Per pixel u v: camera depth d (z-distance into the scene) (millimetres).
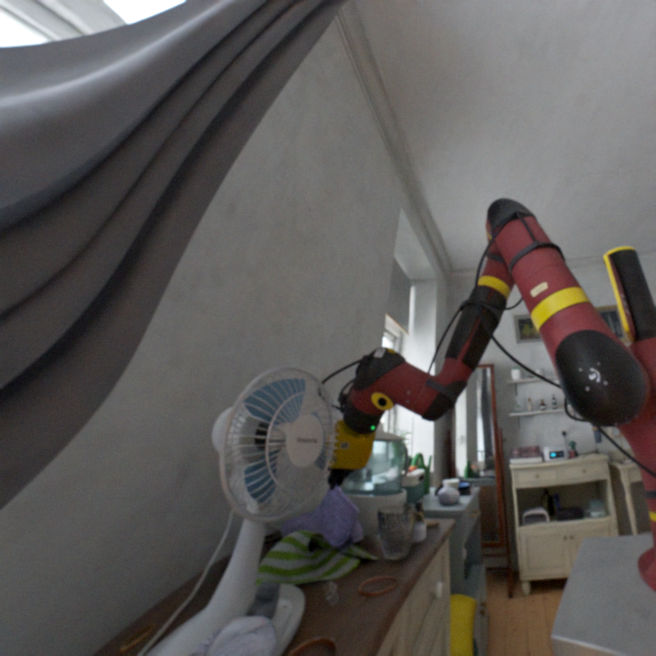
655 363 539
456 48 1502
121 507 367
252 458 385
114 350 272
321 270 1044
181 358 479
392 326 2431
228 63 488
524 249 576
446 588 623
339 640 291
